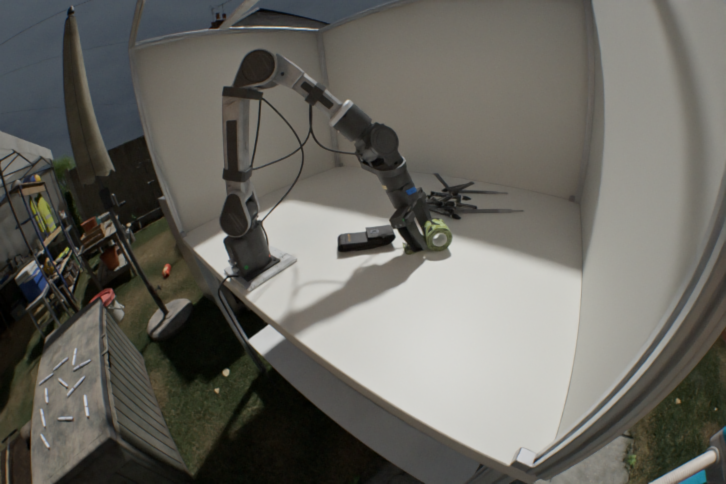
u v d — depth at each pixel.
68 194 2.784
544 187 0.763
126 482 0.447
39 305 2.093
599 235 0.334
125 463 0.463
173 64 0.575
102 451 0.391
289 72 0.346
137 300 1.947
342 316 0.409
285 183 1.132
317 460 0.872
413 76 0.846
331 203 0.852
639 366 0.086
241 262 0.496
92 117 0.822
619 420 0.093
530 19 0.484
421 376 0.304
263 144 0.982
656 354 0.071
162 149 0.672
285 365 1.047
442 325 0.370
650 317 0.111
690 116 0.065
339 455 0.895
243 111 0.375
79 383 0.546
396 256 0.538
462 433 0.234
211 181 0.860
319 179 1.151
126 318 1.727
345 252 0.574
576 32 0.420
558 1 0.390
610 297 0.212
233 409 1.077
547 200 0.723
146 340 1.503
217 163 0.856
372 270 0.506
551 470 0.153
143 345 1.449
